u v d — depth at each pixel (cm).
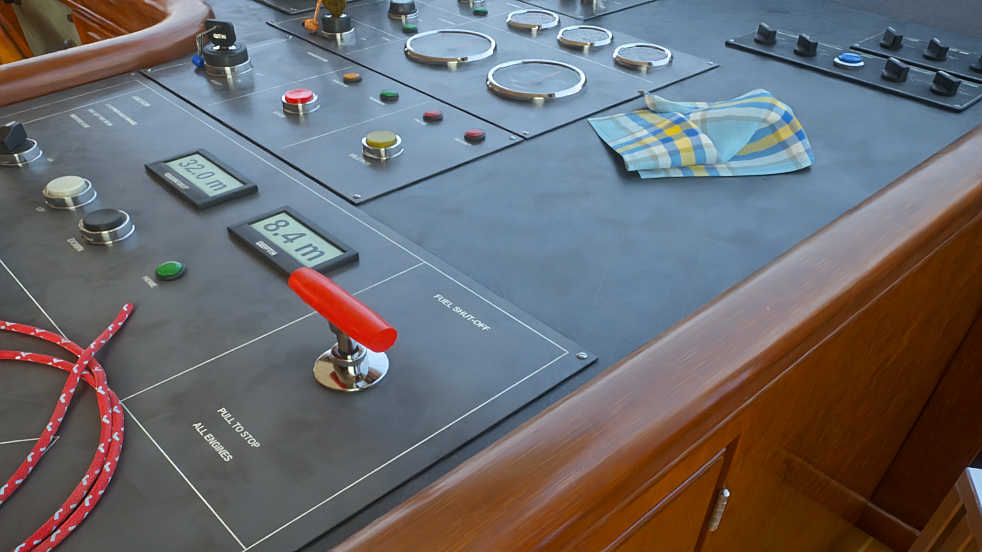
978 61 77.9
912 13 90.9
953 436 114.5
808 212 55.1
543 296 46.4
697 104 69.7
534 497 31.8
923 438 118.4
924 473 121.4
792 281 44.1
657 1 95.1
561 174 58.8
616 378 37.3
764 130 61.8
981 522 42.9
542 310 45.3
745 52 81.2
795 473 72.9
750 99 61.9
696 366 38.2
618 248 50.8
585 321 44.6
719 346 39.4
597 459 33.6
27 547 31.2
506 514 31.1
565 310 45.4
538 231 52.3
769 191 57.4
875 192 54.2
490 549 30.1
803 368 54.5
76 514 32.5
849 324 54.9
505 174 58.6
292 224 51.1
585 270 48.7
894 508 129.2
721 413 44.3
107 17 101.7
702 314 41.6
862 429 86.6
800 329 42.3
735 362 39.1
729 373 38.8
